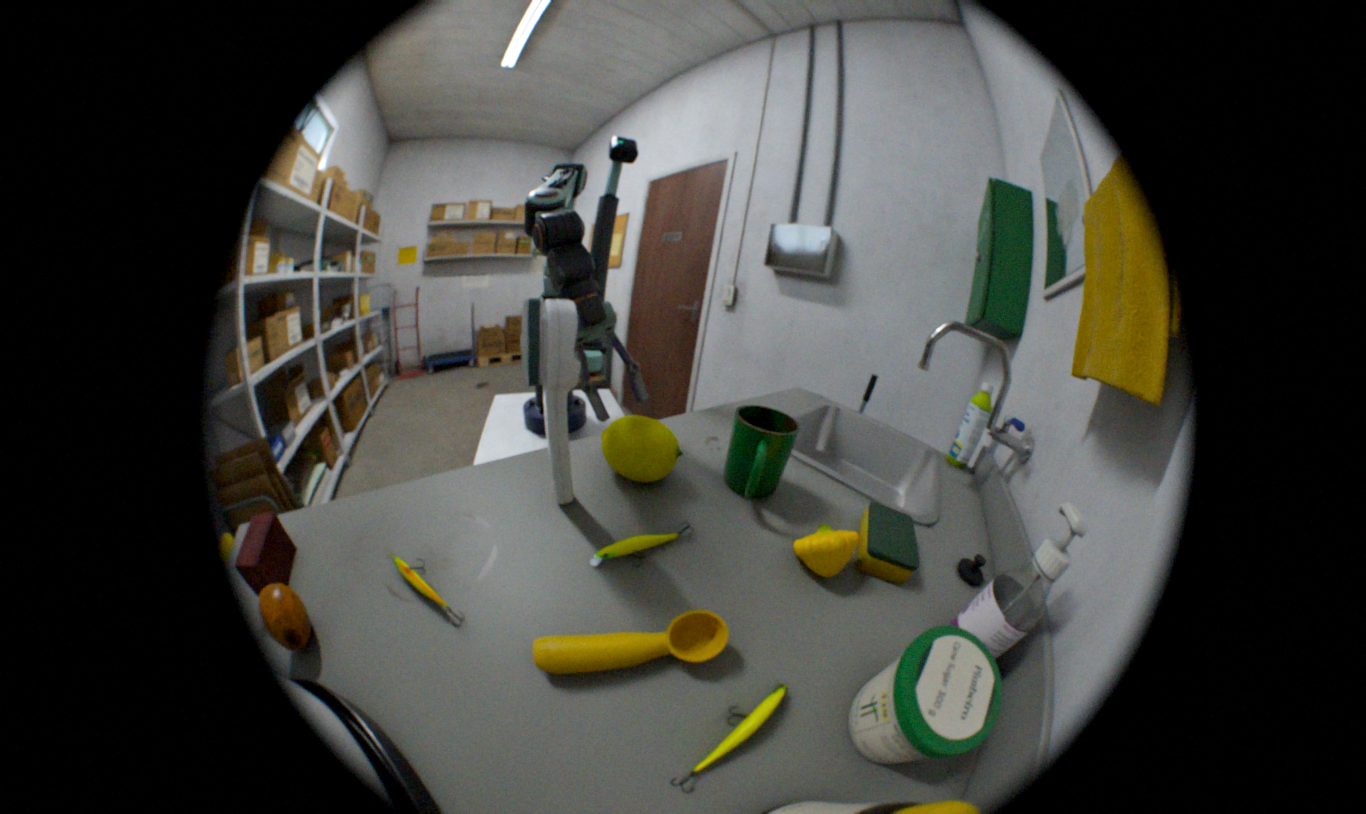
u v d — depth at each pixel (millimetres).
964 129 404
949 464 506
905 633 160
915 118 546
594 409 288
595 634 154
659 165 1758
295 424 417
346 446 963
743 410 351
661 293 2017
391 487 195
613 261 2394
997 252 384
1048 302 243
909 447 596
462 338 3126
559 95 1452
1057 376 208
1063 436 167
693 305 1814
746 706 118
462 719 58
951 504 355
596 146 2413
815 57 653
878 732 68
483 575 165
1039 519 172
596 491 297
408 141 1061
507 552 194
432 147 1407
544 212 232
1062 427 174
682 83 1342
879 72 498
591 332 269
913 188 736
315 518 93
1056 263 177
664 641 147
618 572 209
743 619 185
